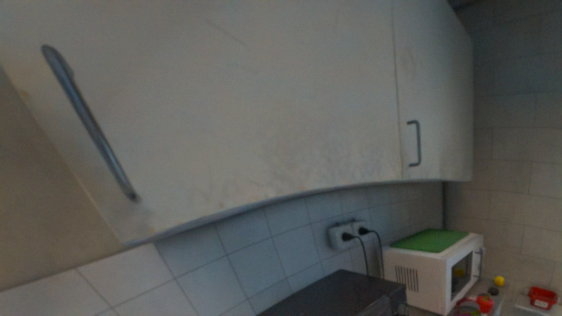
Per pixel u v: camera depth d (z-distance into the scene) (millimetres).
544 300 1197
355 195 739
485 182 1145
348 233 694
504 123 877
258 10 117
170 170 133
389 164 459
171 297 313
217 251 389
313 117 257
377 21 239
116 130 81
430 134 545
